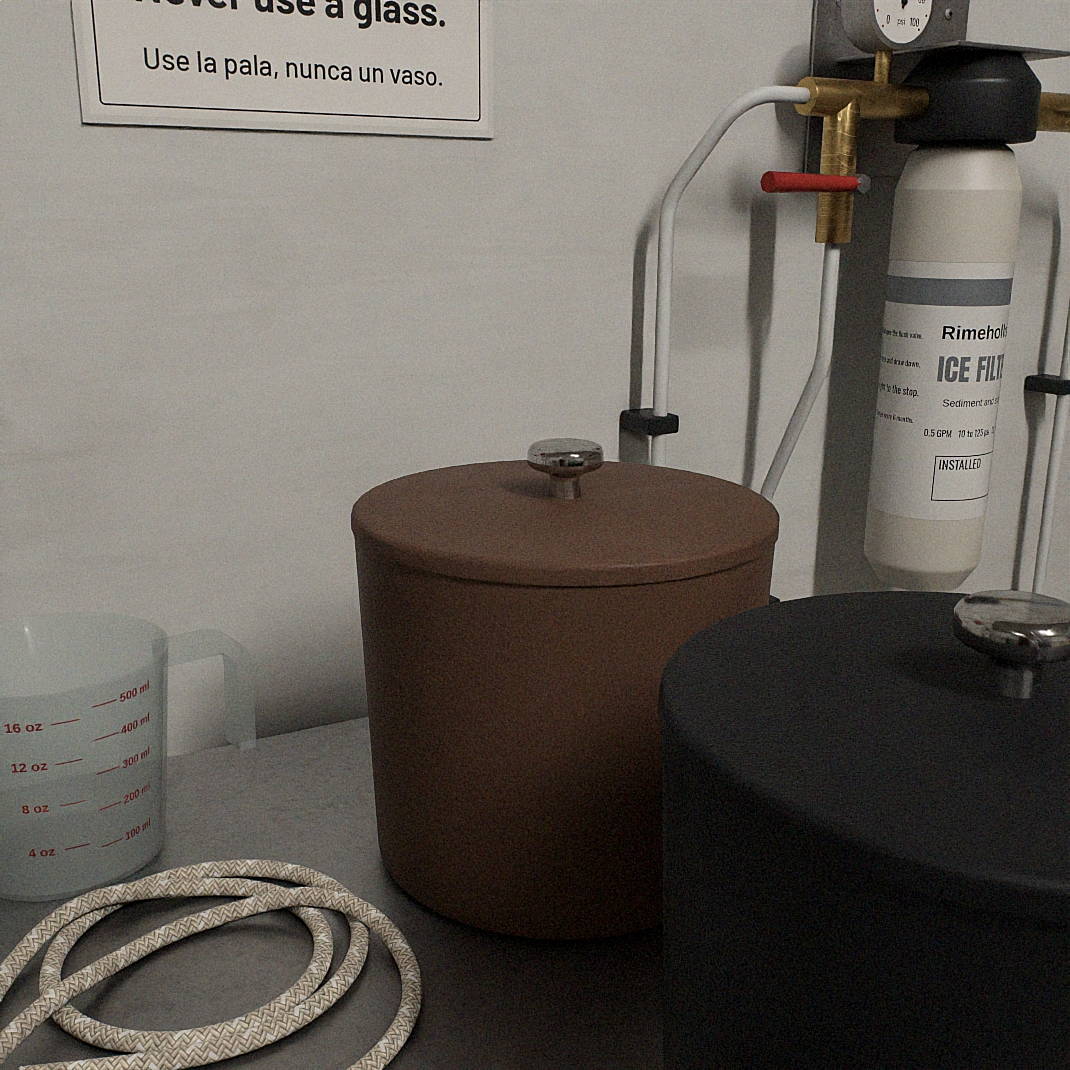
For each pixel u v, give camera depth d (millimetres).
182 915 476
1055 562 1038
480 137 687
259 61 617
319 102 637
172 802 565
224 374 651
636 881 454
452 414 723
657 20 724
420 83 661
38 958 448
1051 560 1034
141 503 647
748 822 256
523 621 417
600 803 439
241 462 668
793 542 884
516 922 457
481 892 458
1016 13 861
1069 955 221
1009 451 973
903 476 799
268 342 659
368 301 680
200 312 637
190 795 572
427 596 430
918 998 236
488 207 701
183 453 651
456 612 425
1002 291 762
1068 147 920
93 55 580
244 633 694
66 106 582
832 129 711
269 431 671
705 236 780
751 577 448
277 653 707
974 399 775
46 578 633
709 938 279
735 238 791
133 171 604
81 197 595
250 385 660
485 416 735
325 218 657
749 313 812
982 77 717
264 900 468
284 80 626
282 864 499
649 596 417
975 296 755
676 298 781
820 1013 251
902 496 802
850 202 723
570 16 697
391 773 476
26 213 585
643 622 420
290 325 662
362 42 640
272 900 468
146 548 654
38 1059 395
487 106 683
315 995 417
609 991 432
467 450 734
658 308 739
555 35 695
